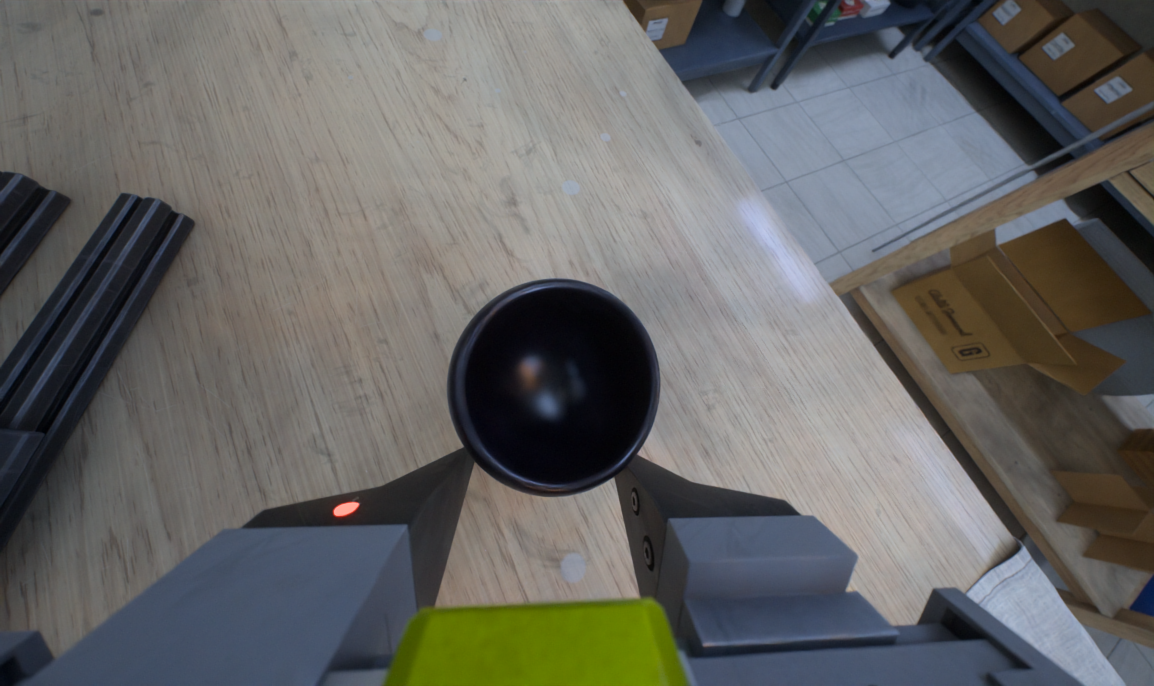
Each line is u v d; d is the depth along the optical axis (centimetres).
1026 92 174.5
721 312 22.2
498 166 23.0
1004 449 102.7
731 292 22.8
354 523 6.8
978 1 190.3
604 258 22.1
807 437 20.5
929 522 20.0
